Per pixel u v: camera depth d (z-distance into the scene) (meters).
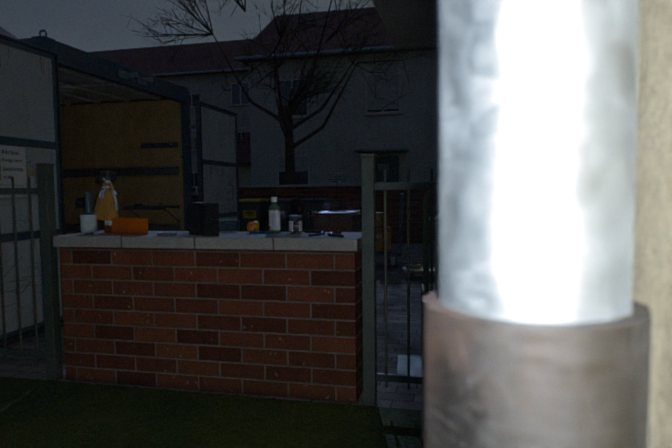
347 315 2.676
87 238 2.950
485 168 0.207
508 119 0.200
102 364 3.017
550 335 0.194
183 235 2.939
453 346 0.215
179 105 6.518
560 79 0.194
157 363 2.937
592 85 0.195
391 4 3.833
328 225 5.812
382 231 7.415
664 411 0.274
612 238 0.201
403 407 2.633
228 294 2.814
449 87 0.222
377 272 6.998
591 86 0.195
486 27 0.204
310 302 2.715
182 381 2.910
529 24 0.195
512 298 0.203
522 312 0.202
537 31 0.194
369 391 2.645
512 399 0.198
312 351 2.730
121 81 5.256
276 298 2.755
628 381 0.199
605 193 0.199
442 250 0.235
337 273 2.673
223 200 7.227
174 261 2.873
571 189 0.196
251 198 11.570
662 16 0.279
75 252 3.009
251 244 2.735
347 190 11.082
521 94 0.197
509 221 0.202
